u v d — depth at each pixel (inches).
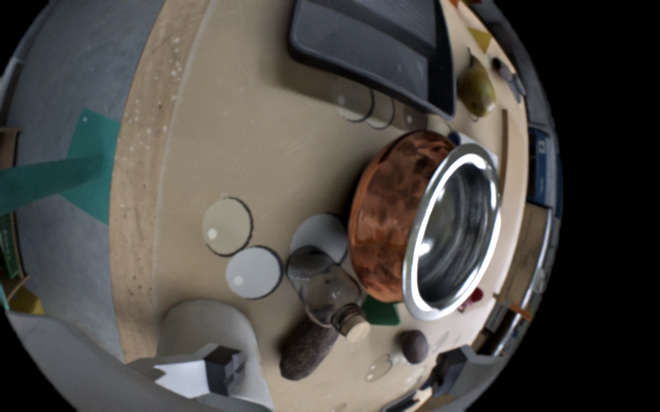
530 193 42.88
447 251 8.19
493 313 39.80
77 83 33.41
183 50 6.80
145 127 6.98
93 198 37.38
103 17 31.52
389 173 6.04
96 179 34.12
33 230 34.79
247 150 7.65
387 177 6.04
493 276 11.28
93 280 39.64
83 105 34.67
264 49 7.24
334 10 7.33
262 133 7.65
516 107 10.83
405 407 11.44
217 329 6.54
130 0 32.19
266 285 8.42
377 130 8.33
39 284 36.14
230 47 7.04
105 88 35.24
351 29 7.56
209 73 7.07
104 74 34.65
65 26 28.47
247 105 7.44
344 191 8.42
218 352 3.15
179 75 6.93
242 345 6.34
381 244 5.94
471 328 13.15
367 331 4.75
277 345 8.96
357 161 8.35
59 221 36.54
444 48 7.17
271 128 7.68
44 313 36.73
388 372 11.05
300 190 8.13
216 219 7.78
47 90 31.32
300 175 8.06
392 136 8.48
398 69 8.12
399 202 5.66
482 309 12.99
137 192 7.22
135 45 34.98
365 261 6.37
